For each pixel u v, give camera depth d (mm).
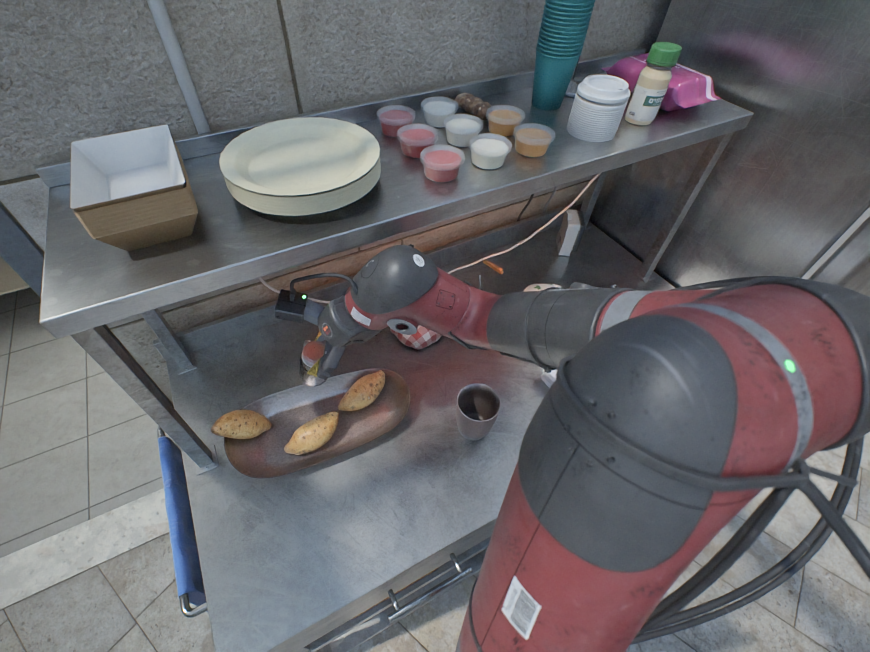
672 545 189
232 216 570
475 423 751
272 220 565
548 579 235
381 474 780
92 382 1955
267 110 730
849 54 688
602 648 234
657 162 1046
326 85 747
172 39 587
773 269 898
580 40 709
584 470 205
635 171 1109
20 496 1620
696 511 183
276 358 948
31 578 1443
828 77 719
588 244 1225
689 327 192
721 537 1556
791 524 1589
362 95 788
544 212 1225
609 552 202
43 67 566
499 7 794
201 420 846
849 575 1481
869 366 213
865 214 747
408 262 537
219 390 892
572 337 406
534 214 1266
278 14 645
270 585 664
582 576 218
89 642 1333
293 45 682
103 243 530
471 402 834
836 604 1425
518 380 918
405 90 820
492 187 624
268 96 716
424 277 547
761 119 825
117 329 885
